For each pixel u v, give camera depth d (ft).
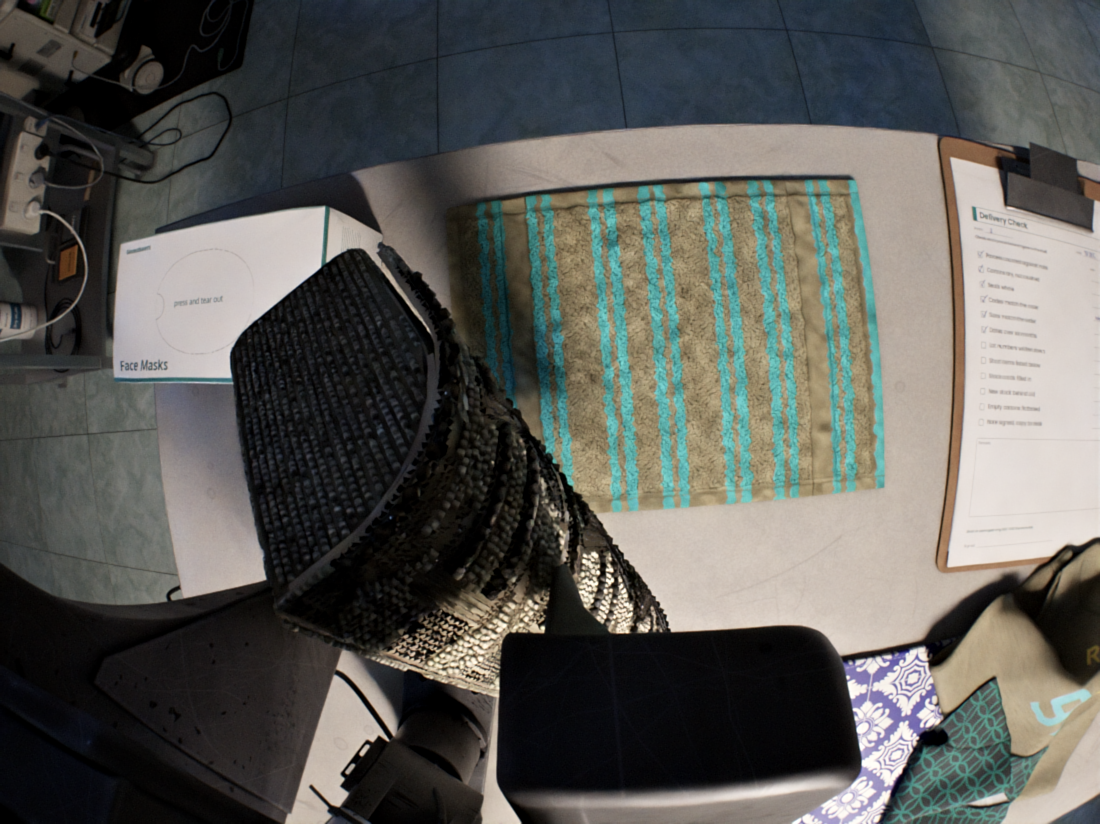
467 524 0.358
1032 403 1.069
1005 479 1.088
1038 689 0.945
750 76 3.477
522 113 3.709
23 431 4.615
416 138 3.818
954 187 1.081
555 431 1.235
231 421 1.362
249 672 0.305
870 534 1.160
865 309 1.132
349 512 0.319
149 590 4.360
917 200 1.109
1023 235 1.052
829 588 1.177
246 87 4.014
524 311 1.234
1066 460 1.056
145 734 0.205
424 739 1.118
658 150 1.191
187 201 4.124
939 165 1.093
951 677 1.064
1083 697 0.844
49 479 4.553
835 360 1.147
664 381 1.200
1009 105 3.145
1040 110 3.087
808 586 1.184
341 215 1.075
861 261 1.128
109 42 3.256
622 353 1.210
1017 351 1.072
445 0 3.747
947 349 1.116
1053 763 1.039
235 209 1.341
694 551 1.217
